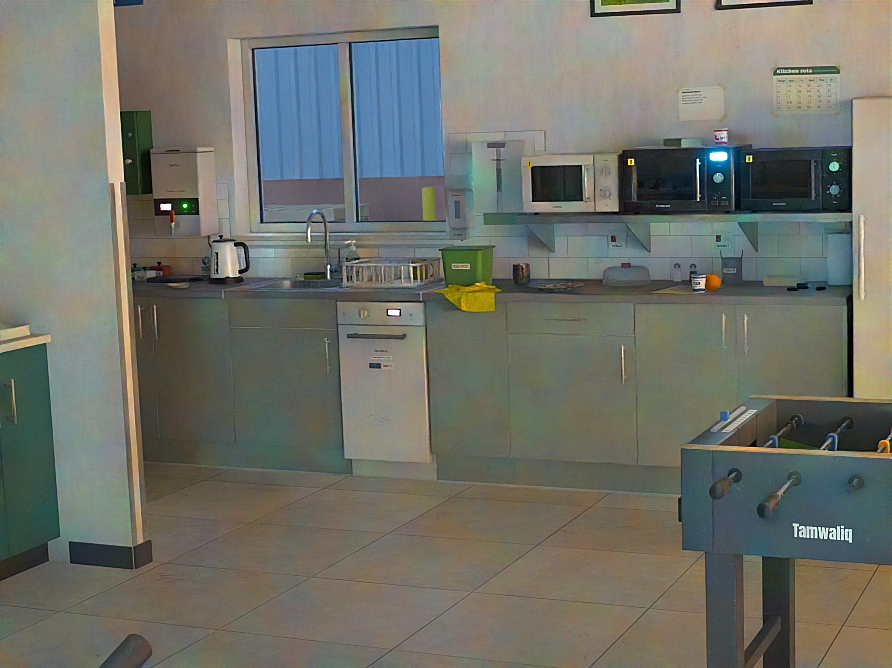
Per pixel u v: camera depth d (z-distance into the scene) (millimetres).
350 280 7744
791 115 7123
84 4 5954
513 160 7537
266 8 8129
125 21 8485
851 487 3700
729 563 3968
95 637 5382
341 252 8130
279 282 8053
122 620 5560
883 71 6935
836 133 7053
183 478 7804
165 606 5708
